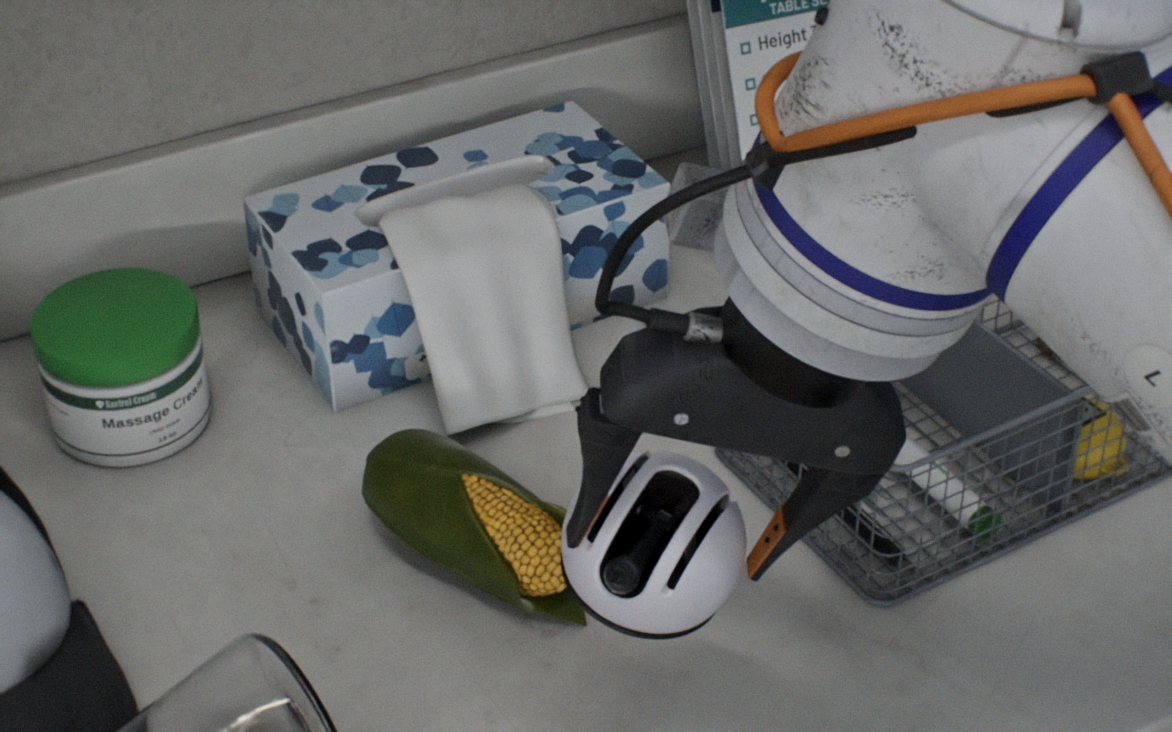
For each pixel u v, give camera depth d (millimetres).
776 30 1265
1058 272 597
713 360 740
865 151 633
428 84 1280
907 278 658
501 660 1008
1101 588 1043
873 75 620
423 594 1047
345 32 1247
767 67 1268
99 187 1203
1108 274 586
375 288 1136
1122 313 586
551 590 1011
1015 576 1051
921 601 1037
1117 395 605
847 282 664
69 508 1105
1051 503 1085
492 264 1152
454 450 1046
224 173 1239
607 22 1335
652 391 749
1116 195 582
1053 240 595
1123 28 590
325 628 1027
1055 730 963
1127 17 592
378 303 1143
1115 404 612
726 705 981
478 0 1279
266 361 1212
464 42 1292
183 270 1264
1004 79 596
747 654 1009
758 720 972
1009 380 1083
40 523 997
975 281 666
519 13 1299
